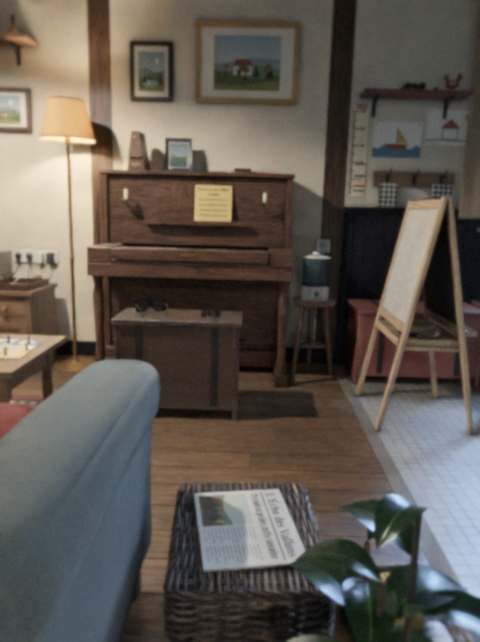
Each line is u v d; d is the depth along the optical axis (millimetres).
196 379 2576
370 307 3206
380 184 3363
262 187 3199
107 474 835
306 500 1326
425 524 1775
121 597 1082
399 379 3347
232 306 3343
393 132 3373
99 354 3117
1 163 3466
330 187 3447
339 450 2315
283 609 1008
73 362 3412
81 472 772
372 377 3373
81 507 723
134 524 1183
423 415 2750
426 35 3262
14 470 734
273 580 1030
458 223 3452
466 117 3347
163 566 1530
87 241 3550
